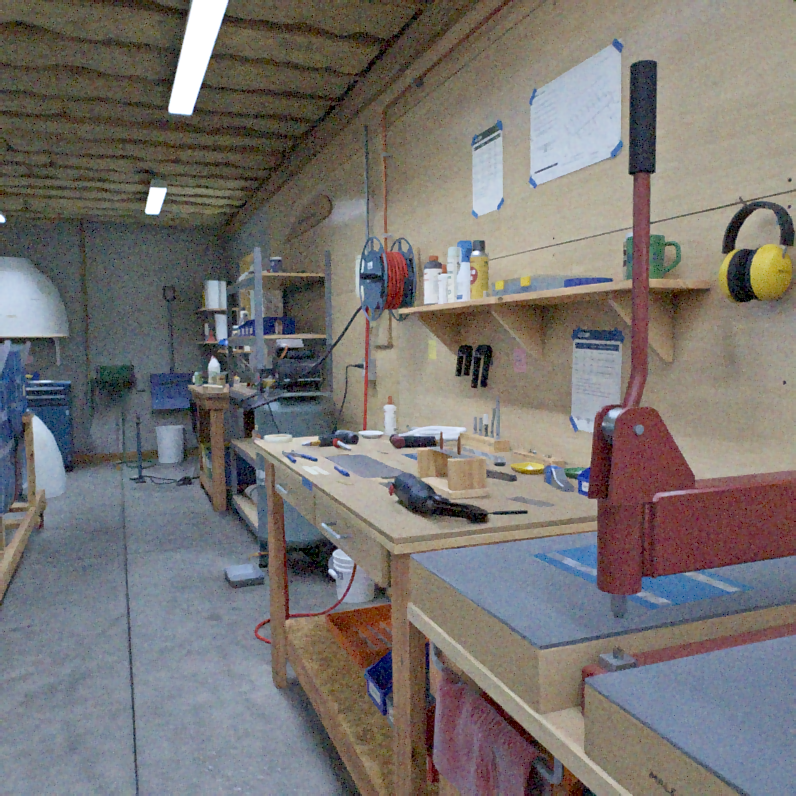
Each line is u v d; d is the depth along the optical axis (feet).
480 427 8.104
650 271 5.213
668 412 5.701
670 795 2.239
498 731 3.370
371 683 6.998
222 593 12.216
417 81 9.703
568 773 5.552
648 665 2.734
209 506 18.777
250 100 12.802
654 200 5.754
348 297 13.339
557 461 6.735
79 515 17.955
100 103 12.813
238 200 21.630
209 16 8.795
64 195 20.787
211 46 9.694
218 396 17.846
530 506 5.176
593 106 6.416
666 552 2.816
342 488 5.895
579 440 6.818
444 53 8.867
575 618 3.203
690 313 5.442
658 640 3.129
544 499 5.398
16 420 14.901
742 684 2.575
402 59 10.128
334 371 14.386
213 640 10.283
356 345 13.007
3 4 9.190
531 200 7.431
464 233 8.868
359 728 6.508
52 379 25.282
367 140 11.857
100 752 7.487
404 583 4.628
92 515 17.938
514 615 3.247
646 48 5.772
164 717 8.175
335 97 12.705
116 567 13.716
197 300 26.810
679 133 5.475
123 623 10.951
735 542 2.937
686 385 5.509
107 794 6.786
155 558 14.264
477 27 8.068
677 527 2.827
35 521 14.787
